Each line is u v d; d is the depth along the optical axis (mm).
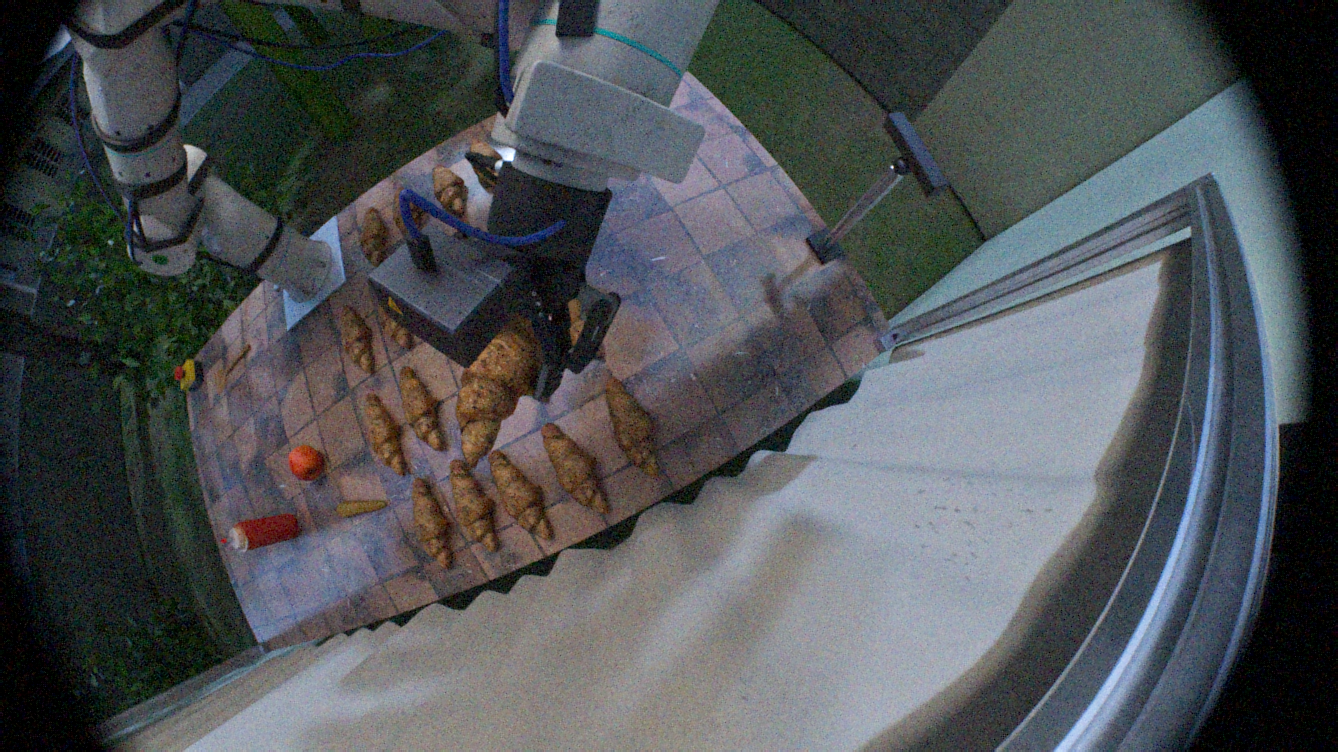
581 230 207
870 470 260
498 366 265
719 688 124
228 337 588
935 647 82
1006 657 56
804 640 143
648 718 127
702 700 121
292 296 574
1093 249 178
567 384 580
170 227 215
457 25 191
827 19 1512
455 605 659
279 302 605
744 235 631
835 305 610
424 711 180
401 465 531
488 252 175
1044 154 887
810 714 92
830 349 595
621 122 145
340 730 166
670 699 133
